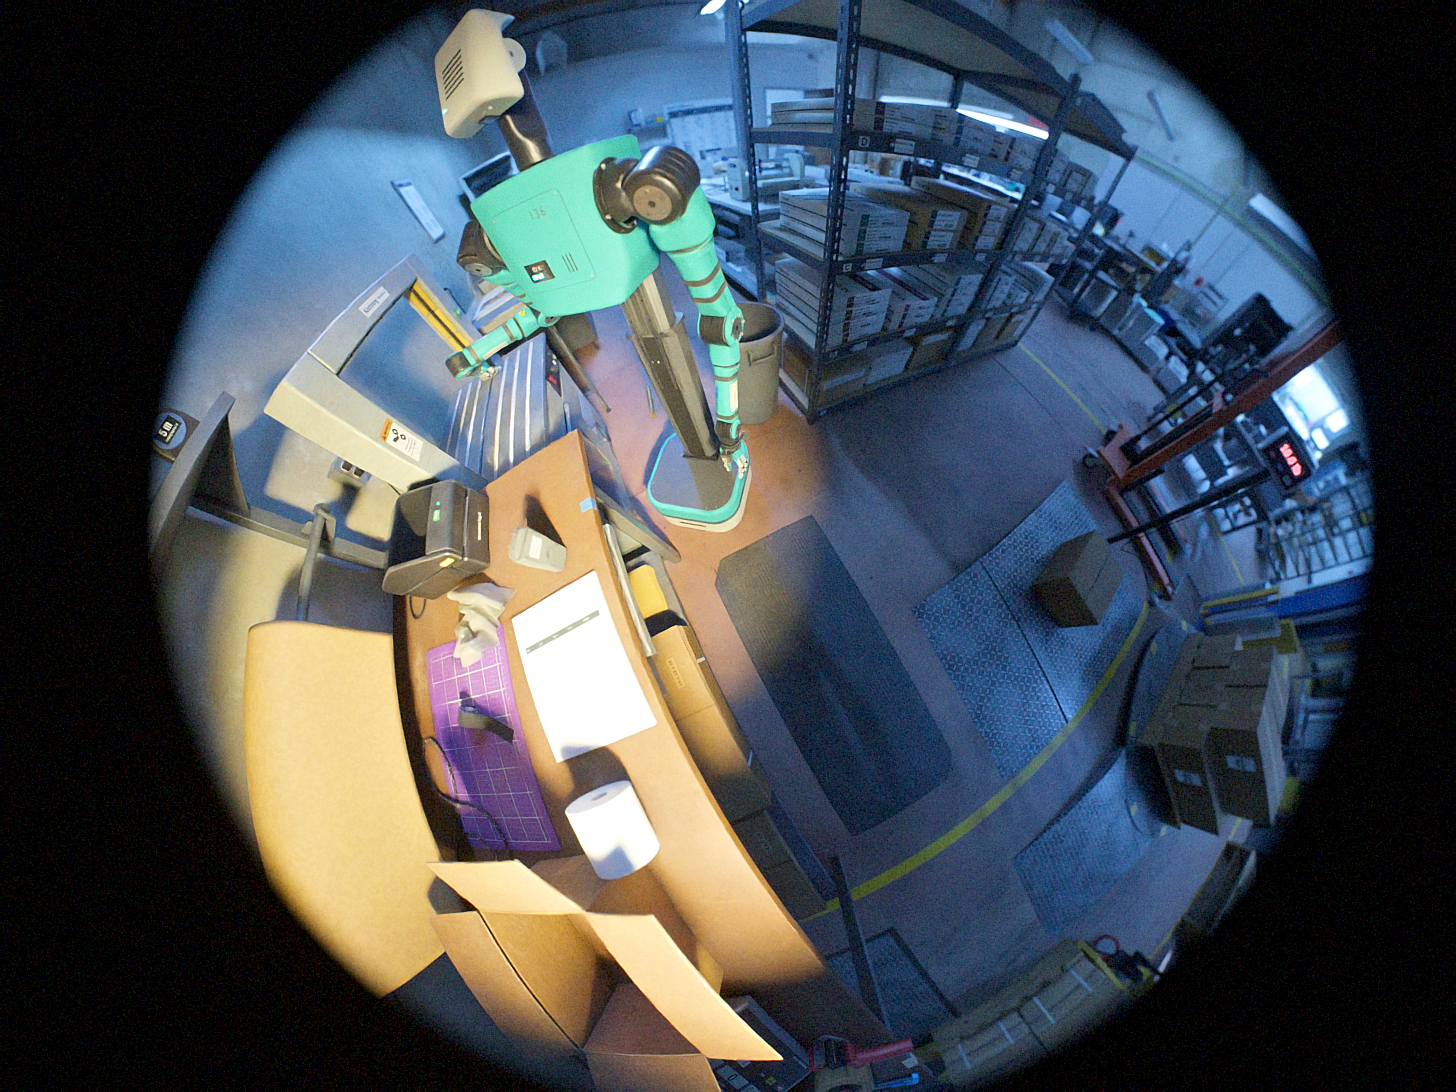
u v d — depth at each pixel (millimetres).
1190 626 863
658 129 2660
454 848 243
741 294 2311
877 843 836
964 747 970
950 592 1227
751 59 1886
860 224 699
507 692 387
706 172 1873
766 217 1312
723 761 781
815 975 175
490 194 210
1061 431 1585
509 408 815
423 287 500
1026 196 645
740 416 1618
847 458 1562
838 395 1582
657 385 892
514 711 374
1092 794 685
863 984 248
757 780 757
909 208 726
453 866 126
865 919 660
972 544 1334
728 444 888
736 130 1536
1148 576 1118
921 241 819
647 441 1692
